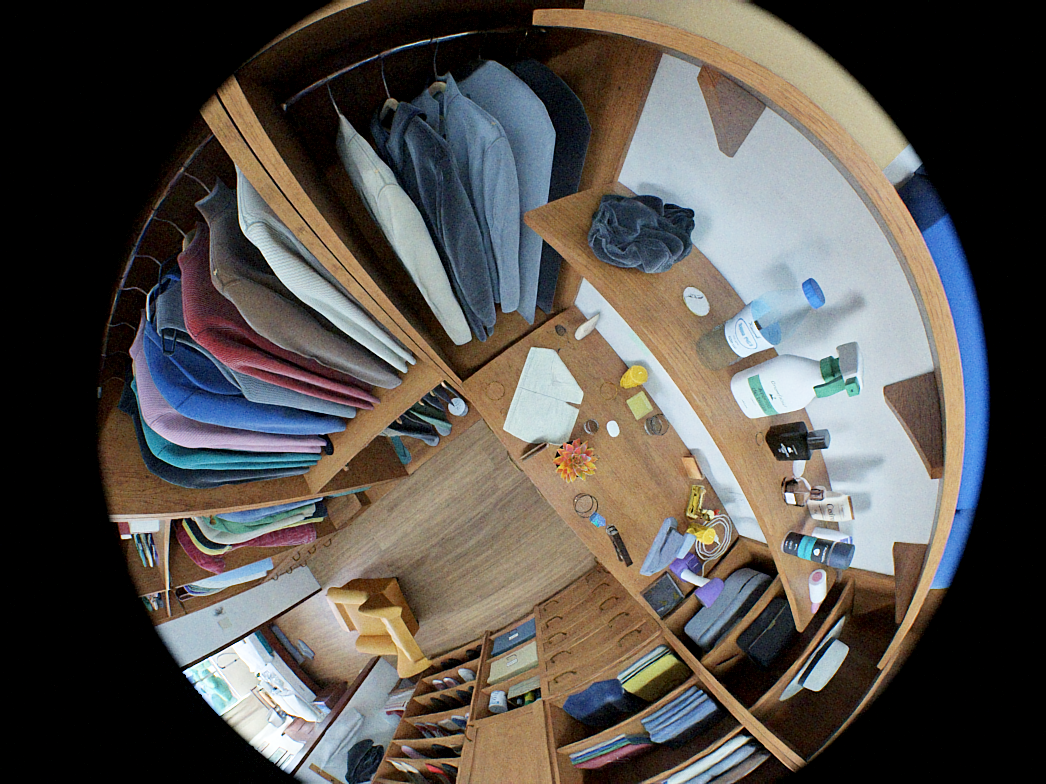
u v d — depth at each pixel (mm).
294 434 509
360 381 626
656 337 356
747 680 360
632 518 882
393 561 1551
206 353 169
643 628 809
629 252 329
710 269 397
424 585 1537
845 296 181
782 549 303
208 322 131
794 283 266
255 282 178
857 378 120
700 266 395
